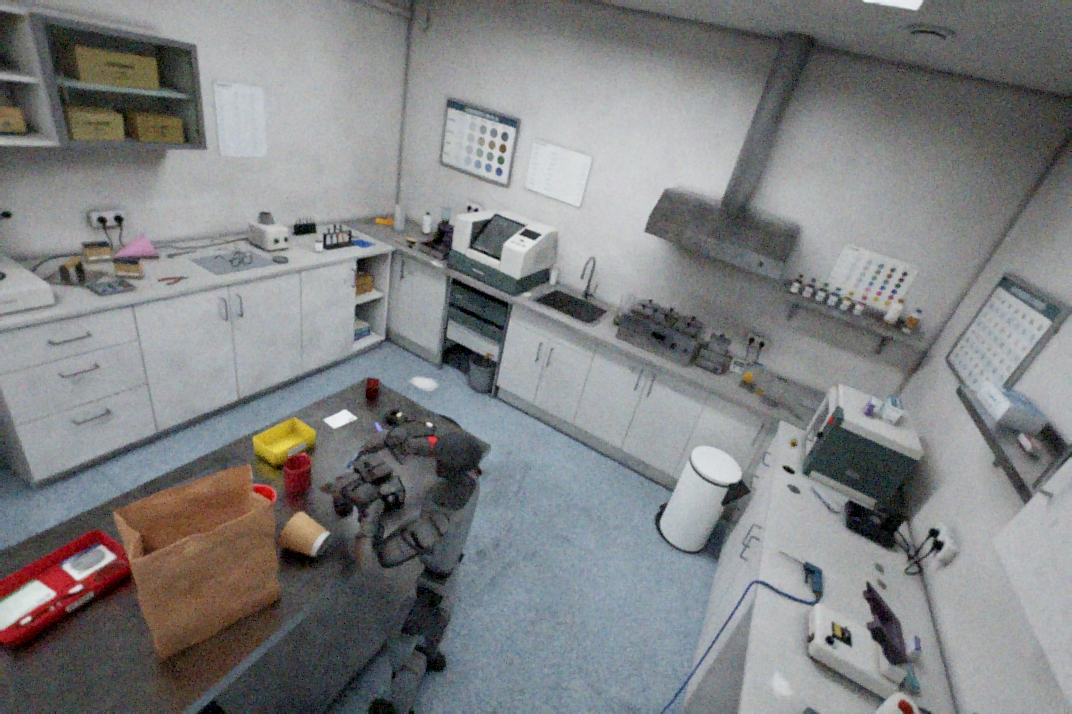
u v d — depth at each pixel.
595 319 3.700
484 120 3.720
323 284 3.261
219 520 1.208
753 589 1.787
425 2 3.641
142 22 2.391
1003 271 2.414
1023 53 1.888
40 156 2.265
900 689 1.472
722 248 2.797
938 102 2.522
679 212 2.914
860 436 2.179
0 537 2.086
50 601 1.143
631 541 2.918
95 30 2.028
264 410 3.135
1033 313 1.975
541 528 2.839
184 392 2.706
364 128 3.772
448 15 3.591
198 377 2.743
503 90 3.585
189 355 2.646
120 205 2.607
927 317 2.846
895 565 1.950
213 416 2.984
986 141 2.487
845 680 1.454
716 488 2.703
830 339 3.121
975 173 2.546
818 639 1.471
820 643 1.460
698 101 3.025
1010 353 2.009
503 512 2.875
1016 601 1.428
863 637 1.515
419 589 1.589
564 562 2.671
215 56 2.717
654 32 3.013
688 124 3.093
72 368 2.194
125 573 1.220
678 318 3.314
